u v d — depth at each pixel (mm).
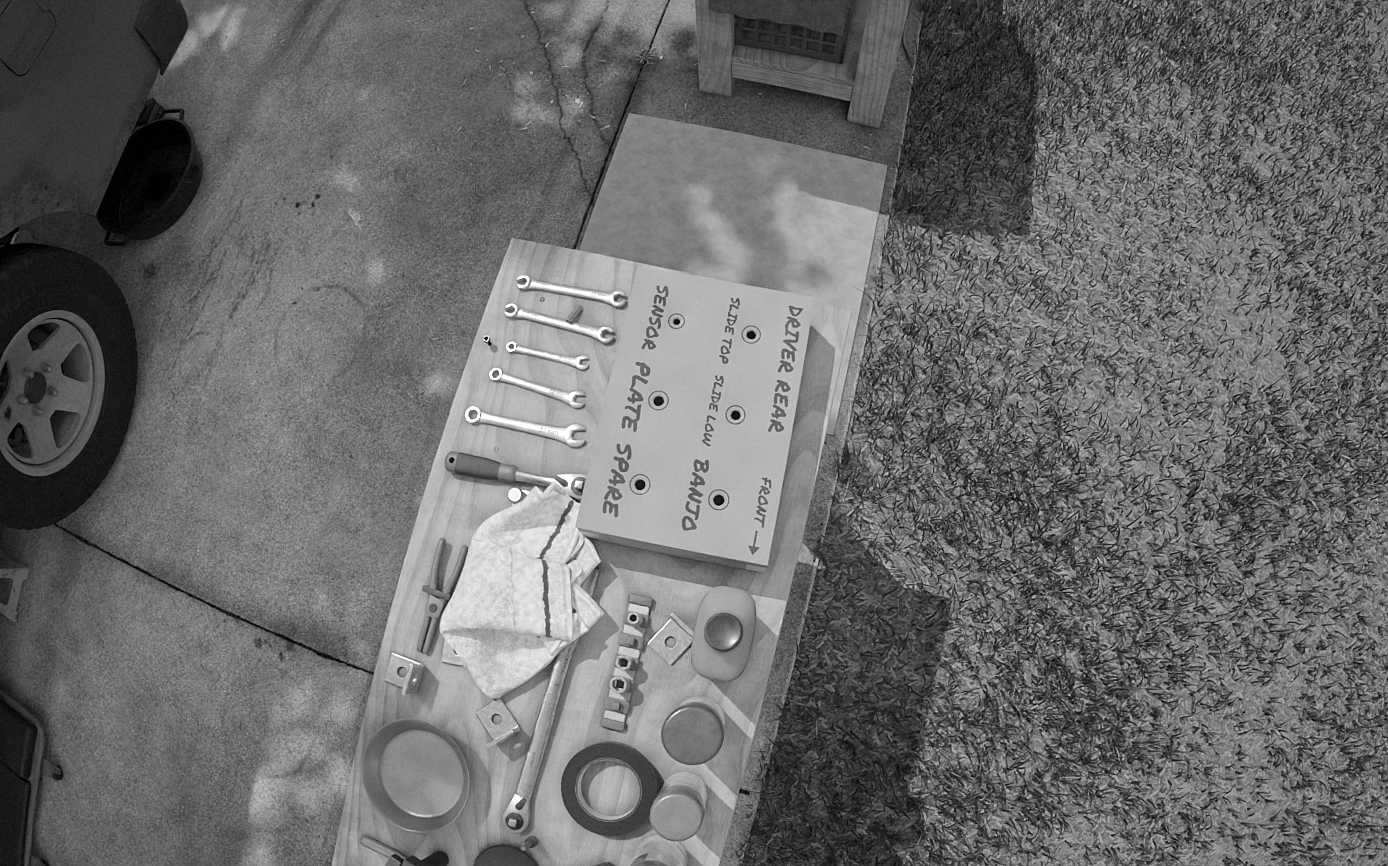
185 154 2194
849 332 1969
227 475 1904
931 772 1648
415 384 1960
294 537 1859
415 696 1013
